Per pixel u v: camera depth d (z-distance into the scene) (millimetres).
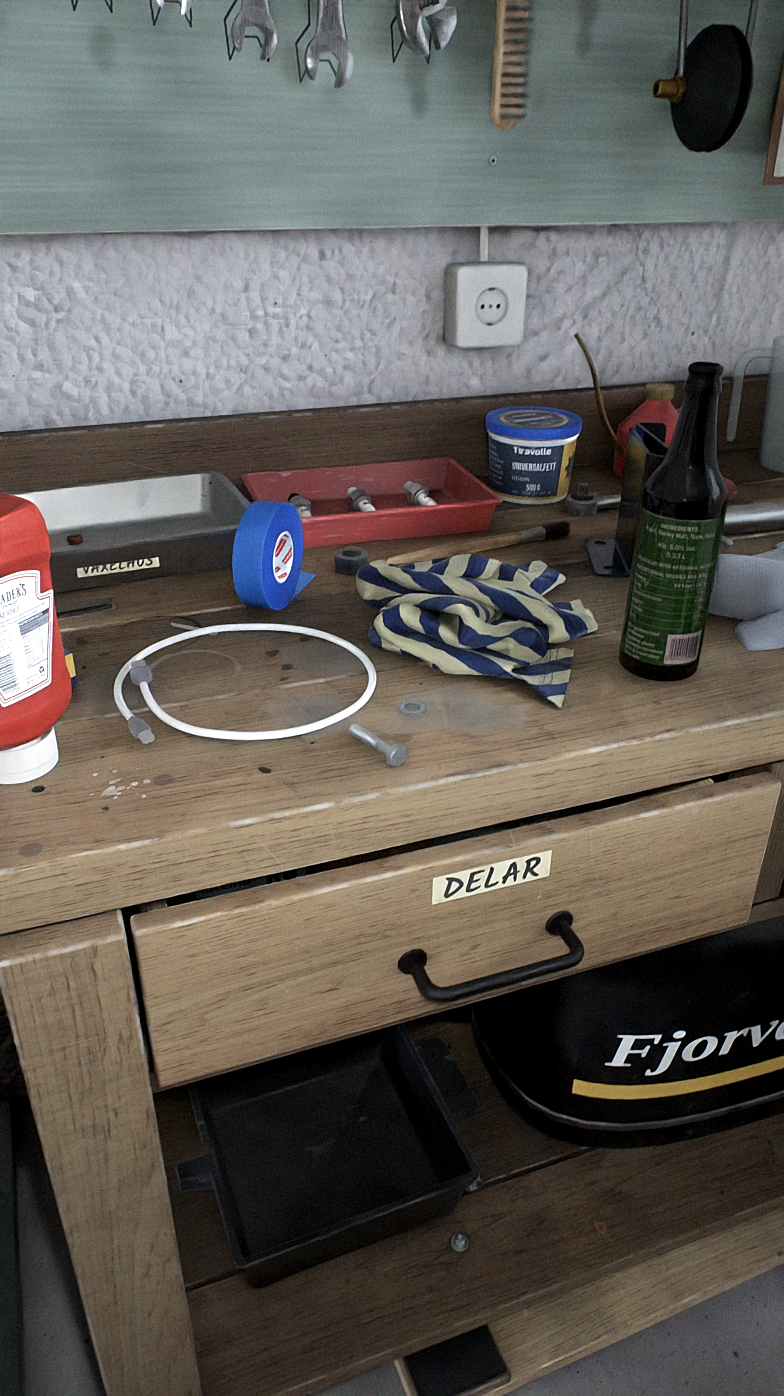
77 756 632
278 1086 1187
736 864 728
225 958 596
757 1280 1200
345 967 636
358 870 614
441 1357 997
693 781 767
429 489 1111
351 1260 1014
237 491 965
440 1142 1082
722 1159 1119
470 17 927
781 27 1034
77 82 845
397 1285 992
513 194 1018
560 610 775
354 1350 939
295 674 733
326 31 858
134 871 563
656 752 667
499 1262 1014
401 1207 982
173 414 1038
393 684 720
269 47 848
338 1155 1115
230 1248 944
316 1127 1146
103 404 1010
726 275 1192
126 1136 632
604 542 972
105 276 958
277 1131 1141
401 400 1122
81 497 979
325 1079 1205
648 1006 1024
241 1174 1093
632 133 1032
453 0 916
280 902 591
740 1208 1068
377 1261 1013
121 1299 708
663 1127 1113
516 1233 1041
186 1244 1027
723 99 948
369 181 964
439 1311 971
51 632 591
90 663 745
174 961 583
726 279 1195
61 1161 622
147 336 995
